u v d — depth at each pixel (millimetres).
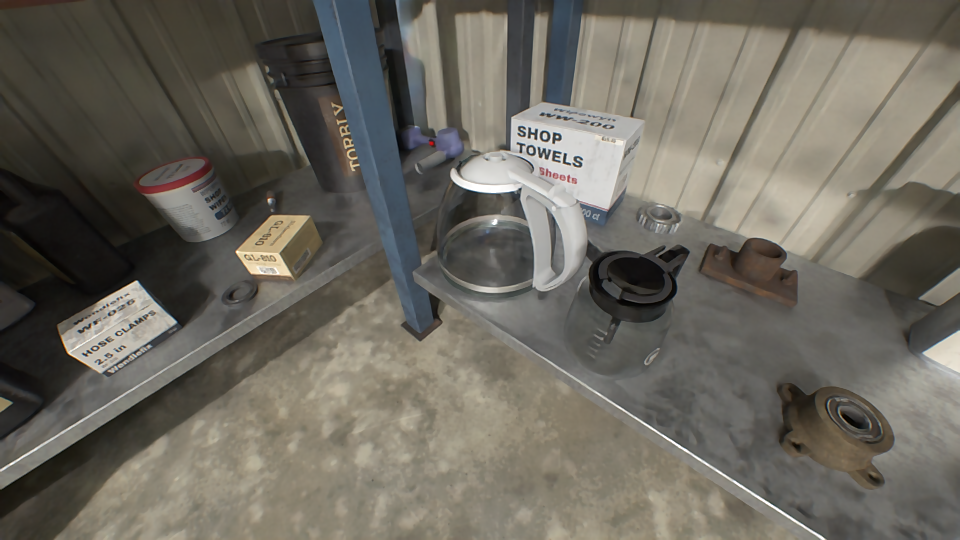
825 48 497
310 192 905
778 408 410
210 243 744
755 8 527
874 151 522
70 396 455
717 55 601
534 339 514
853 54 476
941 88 434
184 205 679
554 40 694
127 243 764
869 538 301
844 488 336
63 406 442
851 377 435
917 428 376
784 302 536
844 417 374
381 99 426
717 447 380
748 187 691
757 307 540
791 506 329
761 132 611
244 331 571
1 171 468
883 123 495
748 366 459
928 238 529
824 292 559
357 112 418
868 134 514
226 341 552
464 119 1157
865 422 343
